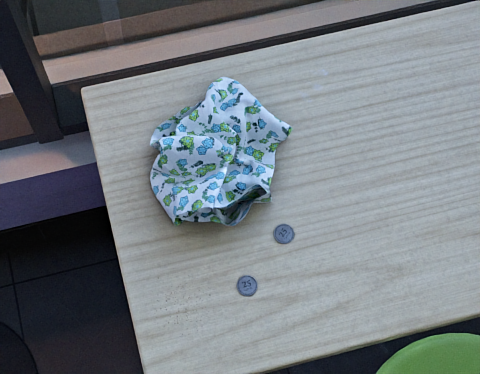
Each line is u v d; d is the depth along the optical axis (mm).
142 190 979
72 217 1887
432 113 1030
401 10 1716
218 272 951
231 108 962
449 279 961
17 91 1398
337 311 942
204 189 901
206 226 968
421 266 964
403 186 996
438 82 1044
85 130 1638
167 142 906
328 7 1763
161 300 937
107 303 1983
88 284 1996
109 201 973
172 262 952
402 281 957
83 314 1972
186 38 1723
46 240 2002
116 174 984
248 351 923
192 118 949
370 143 1013
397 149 1012
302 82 1036
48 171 1613
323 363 1959
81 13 2239
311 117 1021
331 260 962
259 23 1742
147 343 921
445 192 996
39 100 1450
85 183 1722
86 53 1701
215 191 898
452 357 1216
